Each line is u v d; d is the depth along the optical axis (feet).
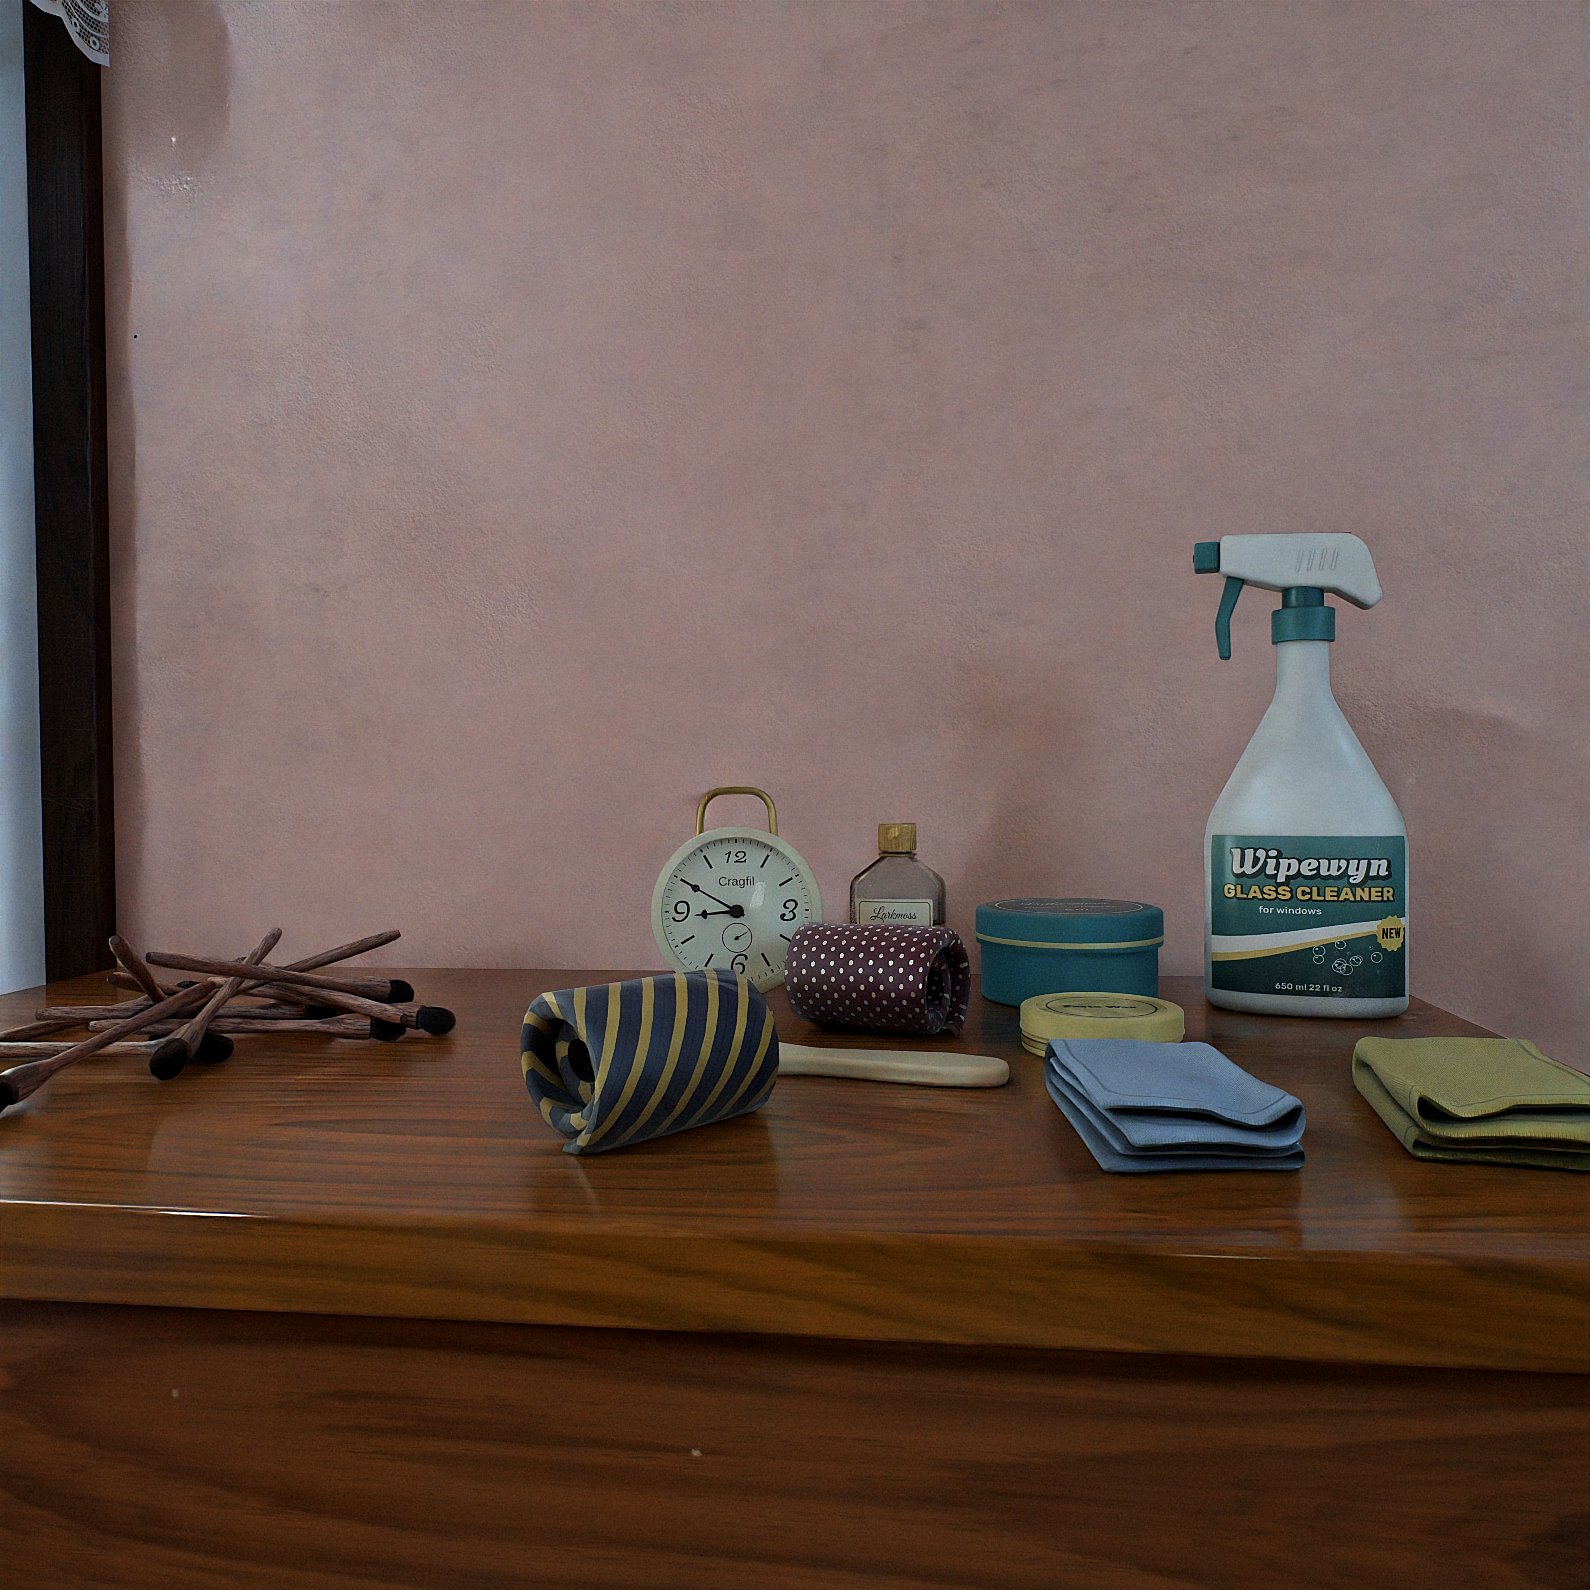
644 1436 1.223
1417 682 2.609
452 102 2.851
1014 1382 1.177
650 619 2.814
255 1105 1.611
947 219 2.715
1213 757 2.664
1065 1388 1.171
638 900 2.828
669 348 2.797
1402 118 2.593
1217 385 2.649
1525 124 2.563
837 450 2.754
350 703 2.908
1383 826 2.092
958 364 2.717
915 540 2.736
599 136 2.809
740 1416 1.211
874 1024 1.984
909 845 2.425
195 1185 1.291
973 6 2.700
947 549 2.727
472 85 2.845
